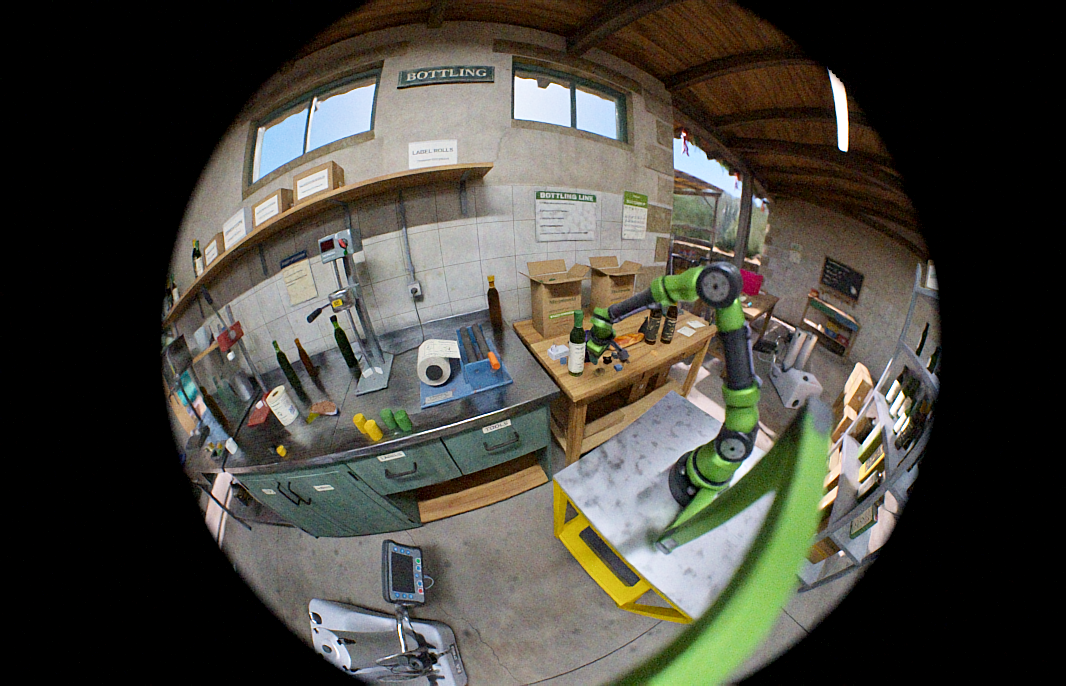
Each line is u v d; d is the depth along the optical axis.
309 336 0.787
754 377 0.286
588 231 1.319
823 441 0.068
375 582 0.493
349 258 0.607
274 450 0.348
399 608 0.270
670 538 0.257
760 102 0.610
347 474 0.511
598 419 1.376
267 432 0.394
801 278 2.840
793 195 1.917
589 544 0.748
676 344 1.118
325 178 0.423
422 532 0.867
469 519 0.993
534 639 0.408
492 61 0.533
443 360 0.698
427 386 0.748
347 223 0.688
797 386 1.338
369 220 0.749
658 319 1.034
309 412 0.558
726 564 0.236
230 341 0.290
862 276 1.343
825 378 1.700
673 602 0.204
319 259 0.682
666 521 0.378
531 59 0.593
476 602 0.567
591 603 0.585
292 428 0.465
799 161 1.135
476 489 1.088
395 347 1.007
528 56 0.567
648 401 1.537
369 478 0.565
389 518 0.700
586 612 0.541
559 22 0.386
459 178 0.825
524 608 0.566
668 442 0.579
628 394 1.506
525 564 0.788
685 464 0.464
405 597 0.350
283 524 0.447
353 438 0.514
